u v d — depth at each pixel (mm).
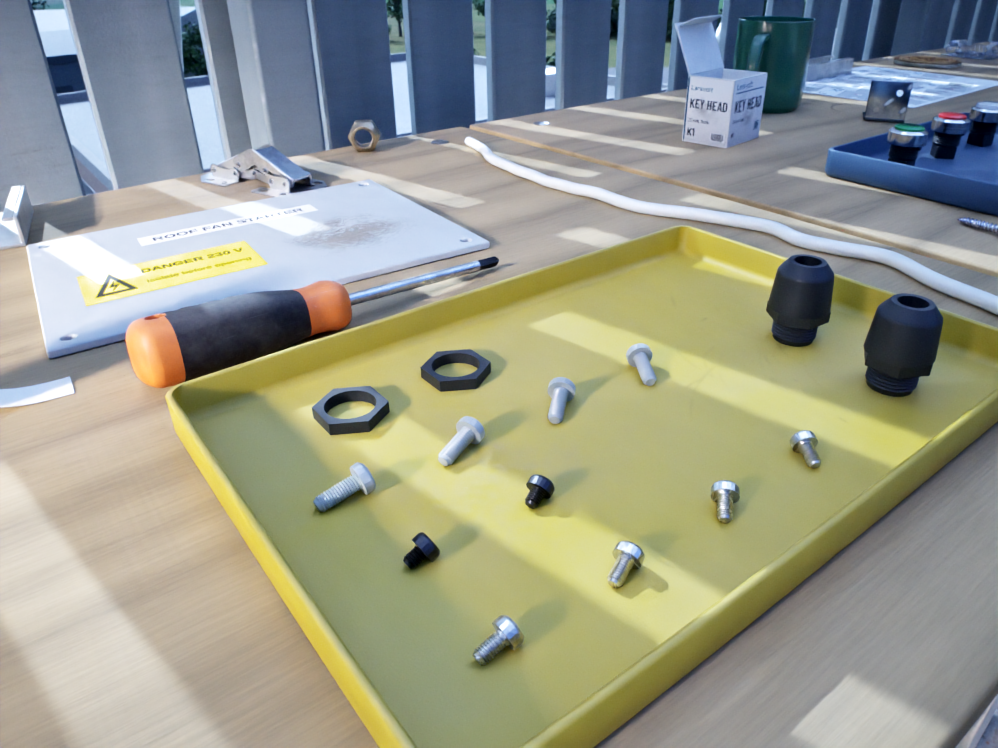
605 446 265
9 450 278
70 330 357
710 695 180
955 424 244
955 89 934
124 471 265
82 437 285
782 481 245
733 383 301
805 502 236
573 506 237
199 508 246
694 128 683
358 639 193
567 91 1023
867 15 1389
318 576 213
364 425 275
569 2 964
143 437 284
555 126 764
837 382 300
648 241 412
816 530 202
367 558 219
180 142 745
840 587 209
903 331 273
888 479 220
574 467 255
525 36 945
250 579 218
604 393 297
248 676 188
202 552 228
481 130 767
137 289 399
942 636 193
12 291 415
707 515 232
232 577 218
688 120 684
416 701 176
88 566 223
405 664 186
